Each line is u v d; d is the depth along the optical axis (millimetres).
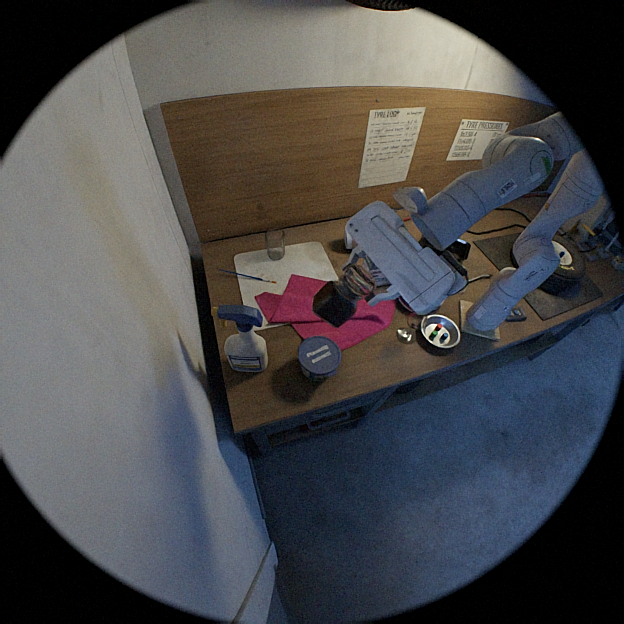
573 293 961
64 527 133
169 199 881
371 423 1502
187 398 528
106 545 166
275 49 662
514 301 722
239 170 891
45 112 205
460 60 781
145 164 620
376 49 716
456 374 1389
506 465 1360
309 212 1109
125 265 371
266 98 740
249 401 721
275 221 1096
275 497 1286
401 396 1321
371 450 1421
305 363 708
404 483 1326
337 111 823
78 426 188
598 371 1672
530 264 617
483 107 922
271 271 985
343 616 979
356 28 658
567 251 967
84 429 194
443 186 1196
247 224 1069
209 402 740
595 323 1917
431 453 1409
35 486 125
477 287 969
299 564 1120
